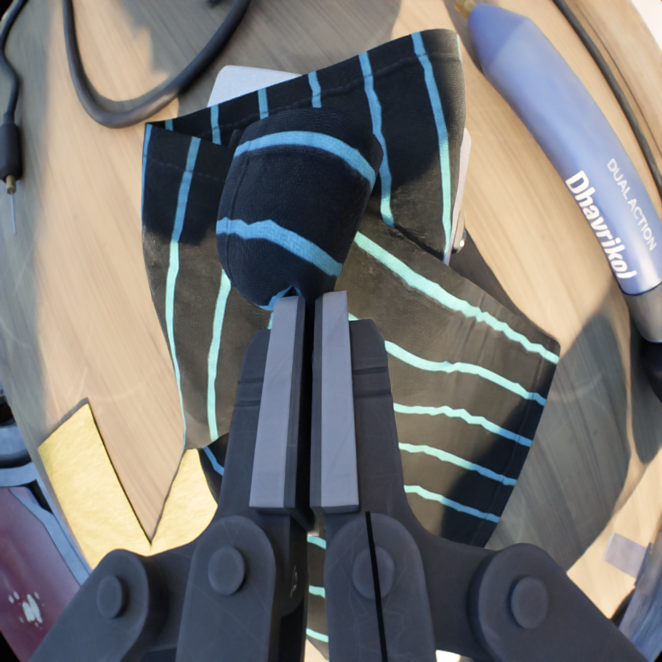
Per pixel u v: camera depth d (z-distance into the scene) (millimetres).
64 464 143
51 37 127
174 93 119
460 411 121
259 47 120
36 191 135
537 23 109
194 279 83
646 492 121
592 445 122
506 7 109
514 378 122
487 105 115
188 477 134
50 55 128
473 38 100
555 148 97
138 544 141
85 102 120
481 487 125
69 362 139
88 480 141
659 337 91
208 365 87
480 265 121
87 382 139
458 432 124
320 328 52
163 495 140
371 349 53
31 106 132
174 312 85
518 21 82
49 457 144
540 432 124
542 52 81
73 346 138
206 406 93
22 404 147
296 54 120
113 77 126
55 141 131
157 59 124
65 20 118
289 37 119
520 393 122
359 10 116
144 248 82
